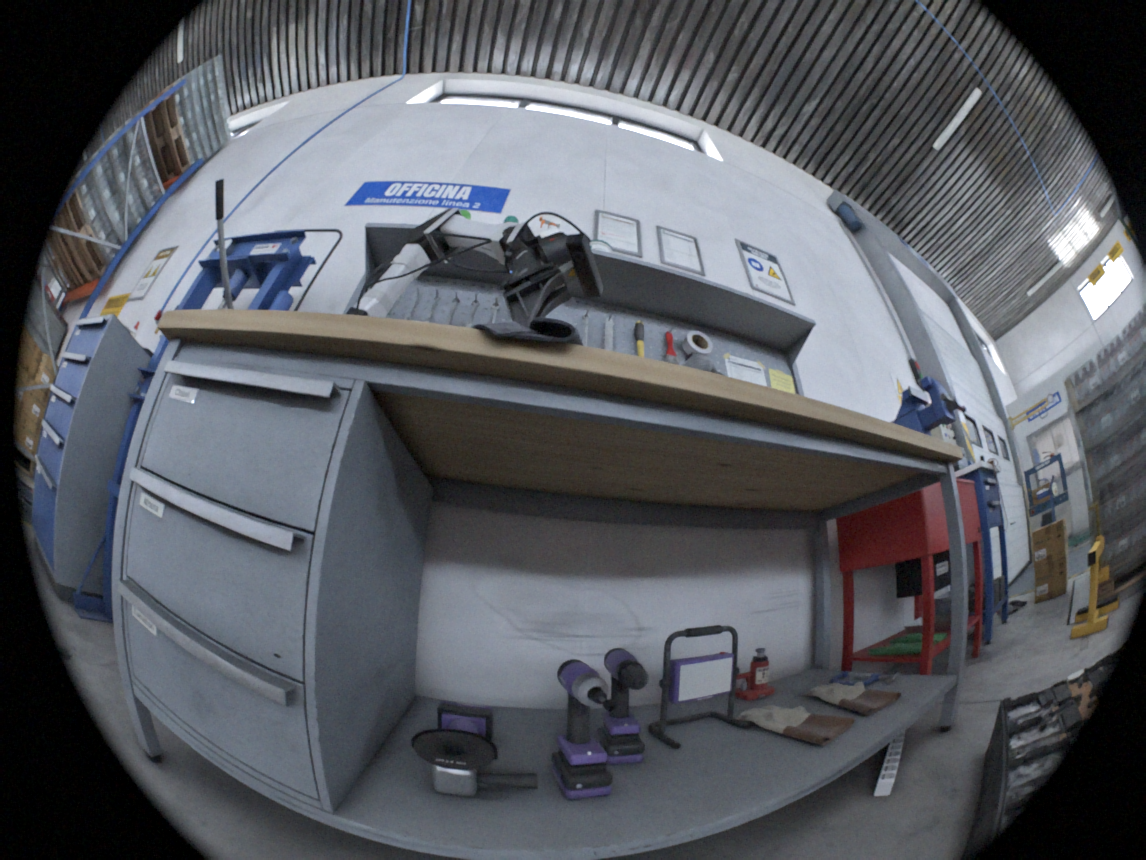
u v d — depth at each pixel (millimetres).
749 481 867
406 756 405
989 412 2475
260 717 202
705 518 1120
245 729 181
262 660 241
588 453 723
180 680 157
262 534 281
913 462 650
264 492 322
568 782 375
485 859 198
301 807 153
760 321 1434
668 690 669
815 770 343
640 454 715
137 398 493
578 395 488
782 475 816
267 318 366
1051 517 1536
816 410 538
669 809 325
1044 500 2126
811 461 720
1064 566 587
